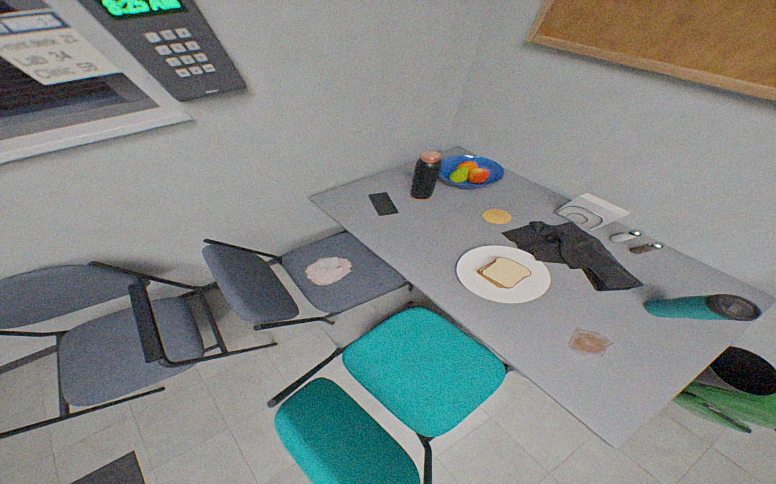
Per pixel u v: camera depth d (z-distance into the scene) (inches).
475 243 31.41
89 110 19.65
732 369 34.80
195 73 18.39
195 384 45.35
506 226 32.98
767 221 23.39
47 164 20.38
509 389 44.52
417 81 30.43
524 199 35.87
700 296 21.98
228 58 18.64
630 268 29.15
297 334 50.40
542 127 31.62
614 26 20.58
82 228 27.16
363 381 31.57
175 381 45.66
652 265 29.36
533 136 33.38
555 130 30.77
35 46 14.72
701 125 21.72
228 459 39.26
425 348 33.57
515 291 27.28
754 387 31.47
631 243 31.23
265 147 28.77
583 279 28.36
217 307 53.85
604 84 24.22
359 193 36.85
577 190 34.81
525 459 38.99
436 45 27.20
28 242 25.70
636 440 40.24
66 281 28.07
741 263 27.46
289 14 18.95
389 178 38.76
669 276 28.50
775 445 39.75
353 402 26.51
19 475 38.35
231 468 38.63
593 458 39.00
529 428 41.25
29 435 41.21
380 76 27.42
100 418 42.48
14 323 30.72
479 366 32.35
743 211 24.06
